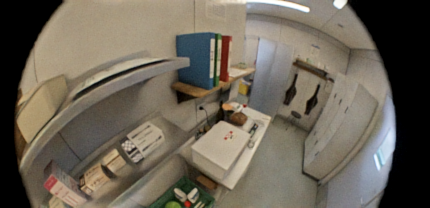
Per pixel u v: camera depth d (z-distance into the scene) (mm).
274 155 1901
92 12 122
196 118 1081
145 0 261
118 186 345
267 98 2379
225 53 599
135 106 549
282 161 1786
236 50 1102
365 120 419
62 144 244
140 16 309
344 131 762
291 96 2298
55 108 99
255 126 1165
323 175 1206
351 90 559
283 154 1903
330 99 1205
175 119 856
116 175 380
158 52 503
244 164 912
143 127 513
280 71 1863
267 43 1694
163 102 697
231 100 1572
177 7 402
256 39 2114
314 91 1849
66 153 268
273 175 1597
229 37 523
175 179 1249
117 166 393
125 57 380
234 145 829
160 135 498
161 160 460
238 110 1357
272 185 1467
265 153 1947
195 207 1005
